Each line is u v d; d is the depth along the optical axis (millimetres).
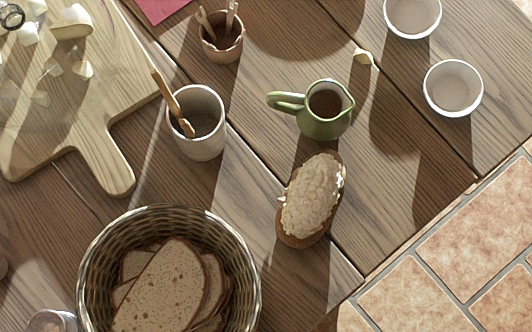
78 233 1283
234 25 1305
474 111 1309
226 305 1258
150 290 1211
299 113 1251
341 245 1277
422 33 1312
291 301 1264
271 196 1290
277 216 1243
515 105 1310
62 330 1190
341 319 2012
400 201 1287
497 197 2056
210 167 1298
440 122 1306
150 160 1300
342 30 1332
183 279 1213
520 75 1317
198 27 1333
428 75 1293
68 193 1293
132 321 1207
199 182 1294
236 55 1304
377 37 1329
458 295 2020
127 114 1306
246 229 1282
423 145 1301
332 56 1324
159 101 1315
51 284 1271
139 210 1212
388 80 1319
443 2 1337
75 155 1302
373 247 1276
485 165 1295
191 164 1299
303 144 1302
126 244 1246
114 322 1210
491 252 2035
